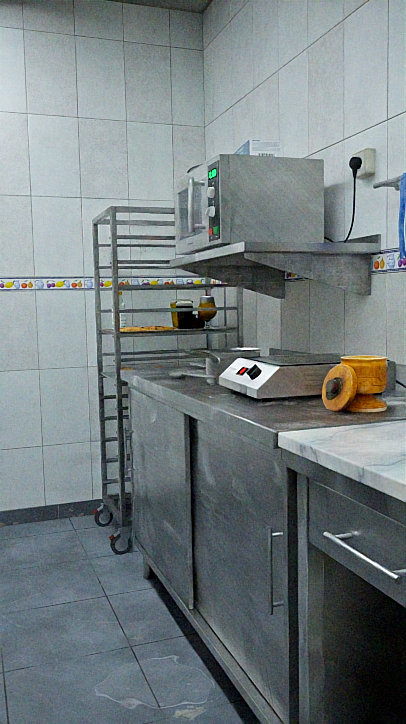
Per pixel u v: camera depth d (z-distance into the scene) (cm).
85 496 353.9
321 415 149.3
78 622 235.1
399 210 190.2
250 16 297.4
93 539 318.9
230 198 216.4
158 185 353.7
